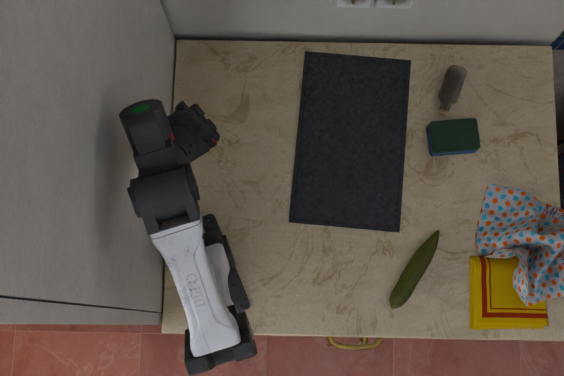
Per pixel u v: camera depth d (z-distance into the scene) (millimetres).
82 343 2188
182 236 850
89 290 833
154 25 1200
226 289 1074
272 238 1340
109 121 911
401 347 2182
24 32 614
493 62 1403
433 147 1339
